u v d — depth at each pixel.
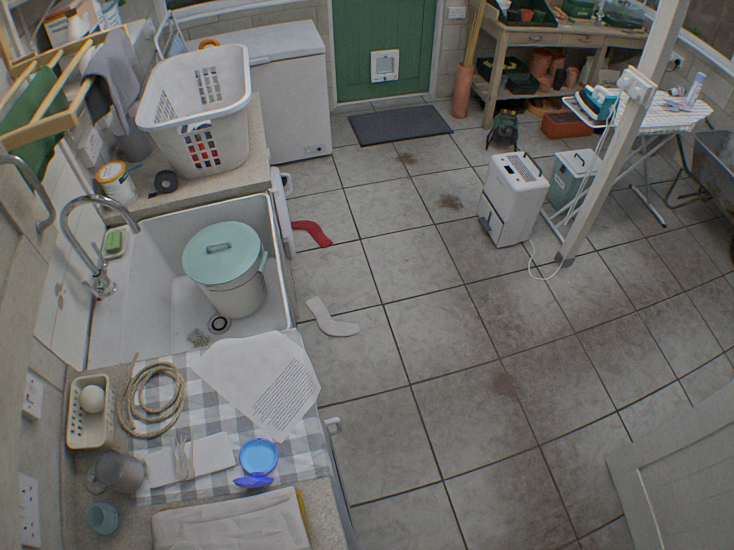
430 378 1.870
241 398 0.891
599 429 1.682
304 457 0.813
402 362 1.921
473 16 2.771
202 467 0.778
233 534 0.650
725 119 2.365
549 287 2.187
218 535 0.647
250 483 0.731
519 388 1.828
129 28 1.250
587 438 1.660
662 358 1.891
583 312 2.082
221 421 0.855
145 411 0.858
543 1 2.545
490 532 1.434
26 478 0.557
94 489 0.723
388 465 1.621
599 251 2.351
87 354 0.999
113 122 1.457
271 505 0.693
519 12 2.663
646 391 1.783
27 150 0.588
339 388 1.838
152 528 0.637
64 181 1.016
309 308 2.091
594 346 1.949
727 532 0.836
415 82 3.345
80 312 1.003
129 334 1.066
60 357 0.851
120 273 1.159
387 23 2.872
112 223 1.280
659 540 1.166
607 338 1.975
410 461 1.631
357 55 3.027
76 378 0.836
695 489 1.027
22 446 0.611
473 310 2.096
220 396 0.892
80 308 1.008
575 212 2.341
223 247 1.284
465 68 2.856
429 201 2.593
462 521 1.468
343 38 2.877
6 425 0.323
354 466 1.618
